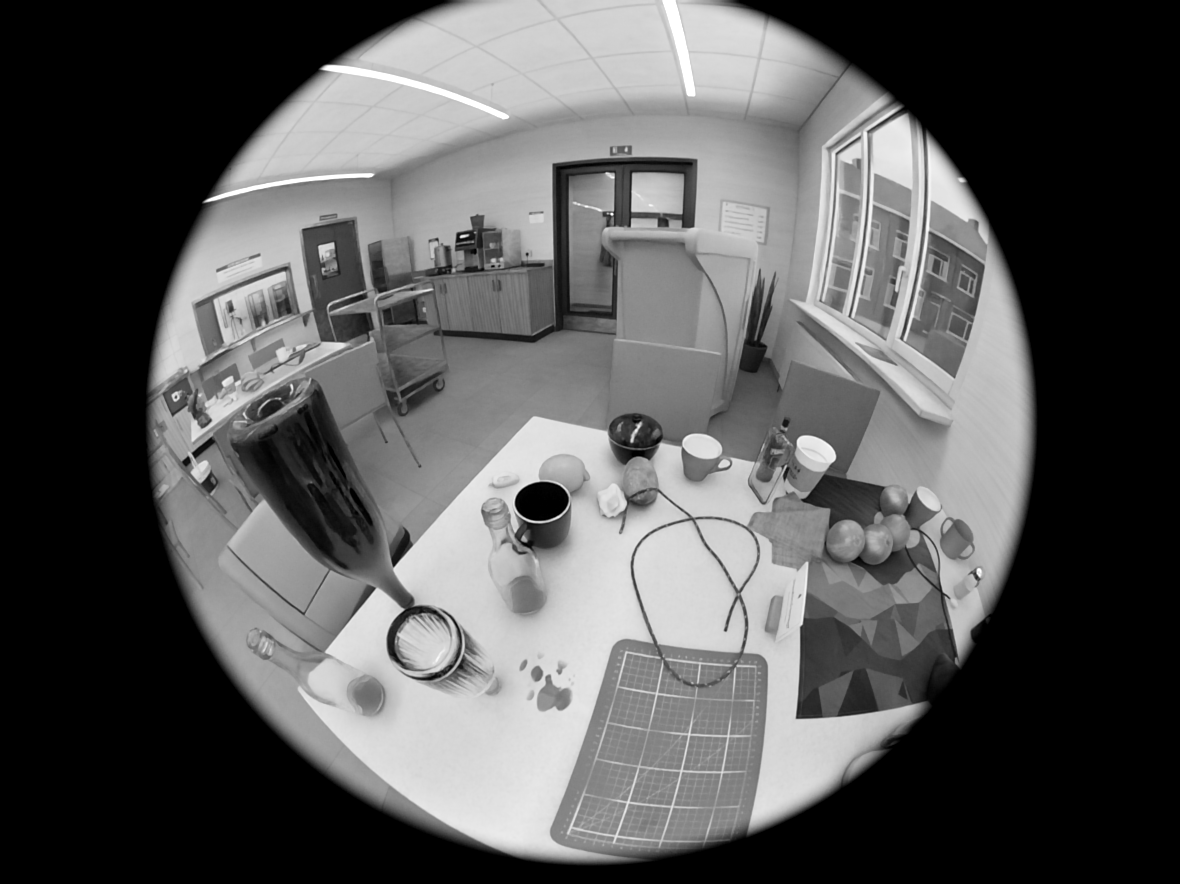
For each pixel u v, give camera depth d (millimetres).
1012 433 257
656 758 198
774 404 2396
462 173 3142
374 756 151
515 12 586
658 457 668
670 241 1454
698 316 1610
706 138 2153
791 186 2113
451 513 520
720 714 236
